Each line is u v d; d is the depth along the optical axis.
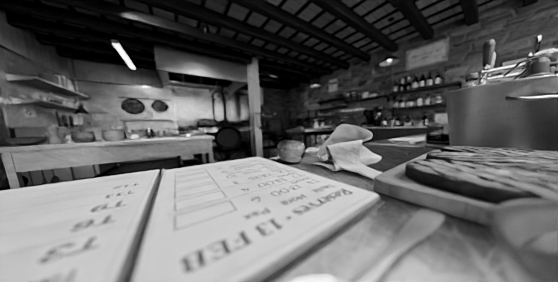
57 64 2.862
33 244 0.093
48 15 1.901
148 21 2.125
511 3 2.046
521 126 0.302
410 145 0.589
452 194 0.139
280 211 0.135
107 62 3.285
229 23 2.247
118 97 3.644
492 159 0.205
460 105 0.375
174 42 2.687
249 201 0.155
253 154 4.086
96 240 0.097
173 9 1.897
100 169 2.430
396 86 3.107
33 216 0.126
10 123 1.904
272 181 0.211
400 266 0.089
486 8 2.206
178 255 0.089
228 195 0.170
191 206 0.147
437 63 2.721
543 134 0.291
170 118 4.283
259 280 0.081
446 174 0.157
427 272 0.084
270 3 2.014
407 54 3.037
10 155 0.945
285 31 2.679
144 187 0.190
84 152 1.135
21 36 2.172
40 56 2.486
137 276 0.076
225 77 3.570
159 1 1.777
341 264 0.092
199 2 1.999
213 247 0.095
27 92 2.188
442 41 2.622
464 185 0.133
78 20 2.048
